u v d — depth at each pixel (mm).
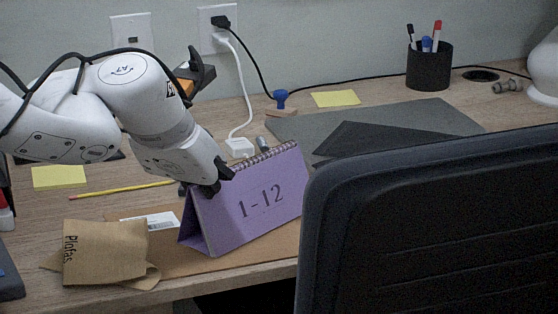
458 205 1288
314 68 1990
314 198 1231
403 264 1330
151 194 1580
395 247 1301
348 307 1351
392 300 1373
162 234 1461
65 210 1535
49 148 1071
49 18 1746
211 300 1763
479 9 2045
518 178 1292
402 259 1322
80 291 1336
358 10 1949
